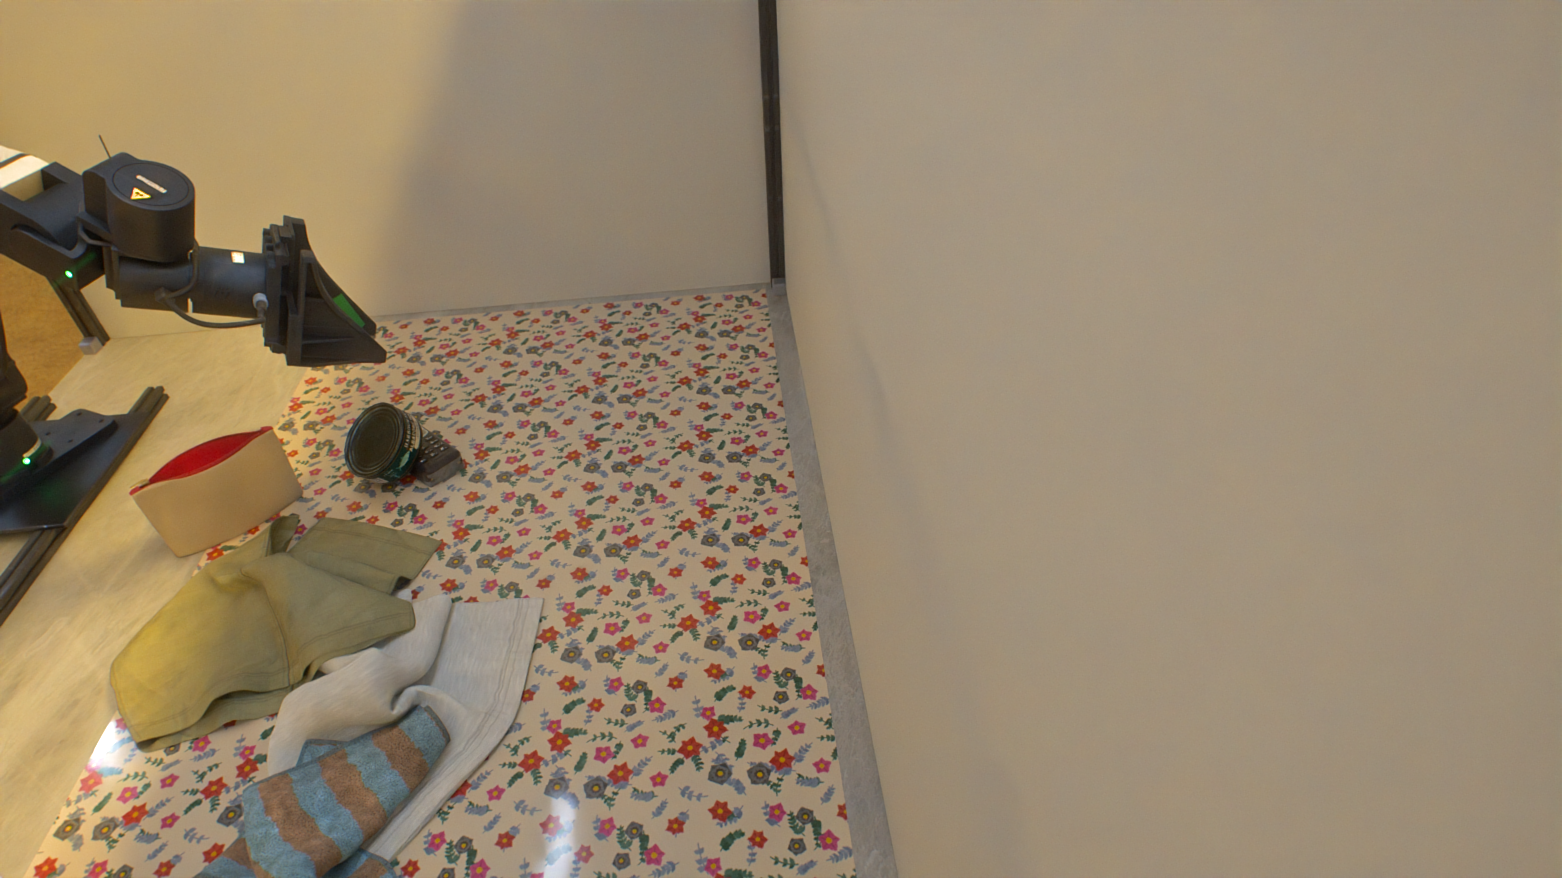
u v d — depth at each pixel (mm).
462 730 710
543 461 982
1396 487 116
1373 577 122
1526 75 93
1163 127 168
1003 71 256
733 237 1204
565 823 658
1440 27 103
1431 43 105
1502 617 102
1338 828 134
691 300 1228
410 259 1200
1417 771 117
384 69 1041
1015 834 311
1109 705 218
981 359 303
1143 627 195
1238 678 158
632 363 1118
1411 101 108
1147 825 202
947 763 416
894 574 522
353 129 1084
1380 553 120
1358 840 130
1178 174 164
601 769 690
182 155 1093
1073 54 207
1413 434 113
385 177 1125
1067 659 244
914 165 380
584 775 687
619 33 1029
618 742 707
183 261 719
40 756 734
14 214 679
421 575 861
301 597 781
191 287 717
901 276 428
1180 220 165
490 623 804
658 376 1093
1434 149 106
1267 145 137
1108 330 200
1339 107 121
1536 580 97
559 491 942
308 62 1031
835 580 822
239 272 739
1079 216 211
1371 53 114
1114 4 184
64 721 759
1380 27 112
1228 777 165
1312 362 131
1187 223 163
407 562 873
